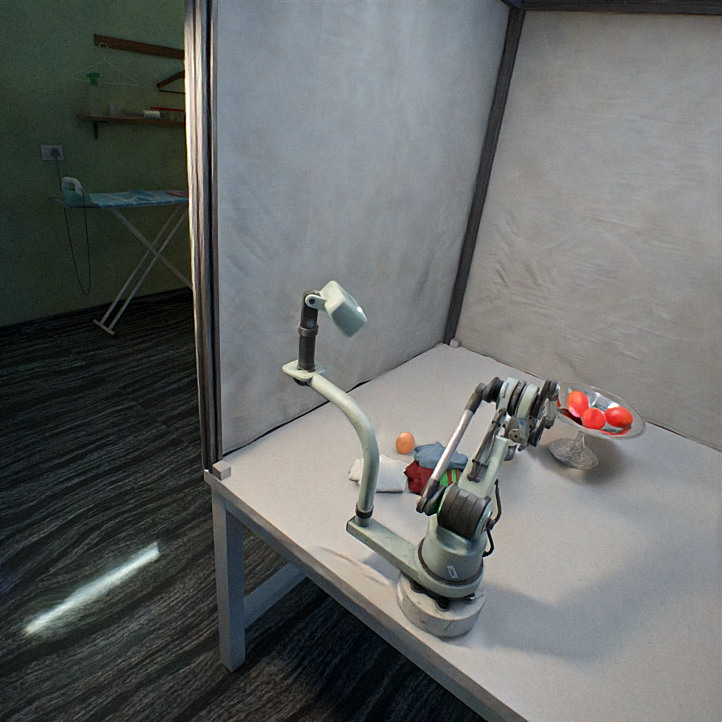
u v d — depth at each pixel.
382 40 0.964
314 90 0.879
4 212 2.636
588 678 0.700
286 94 0.834
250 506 0.935
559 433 1.305
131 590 1.525
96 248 3.131
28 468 1.942
